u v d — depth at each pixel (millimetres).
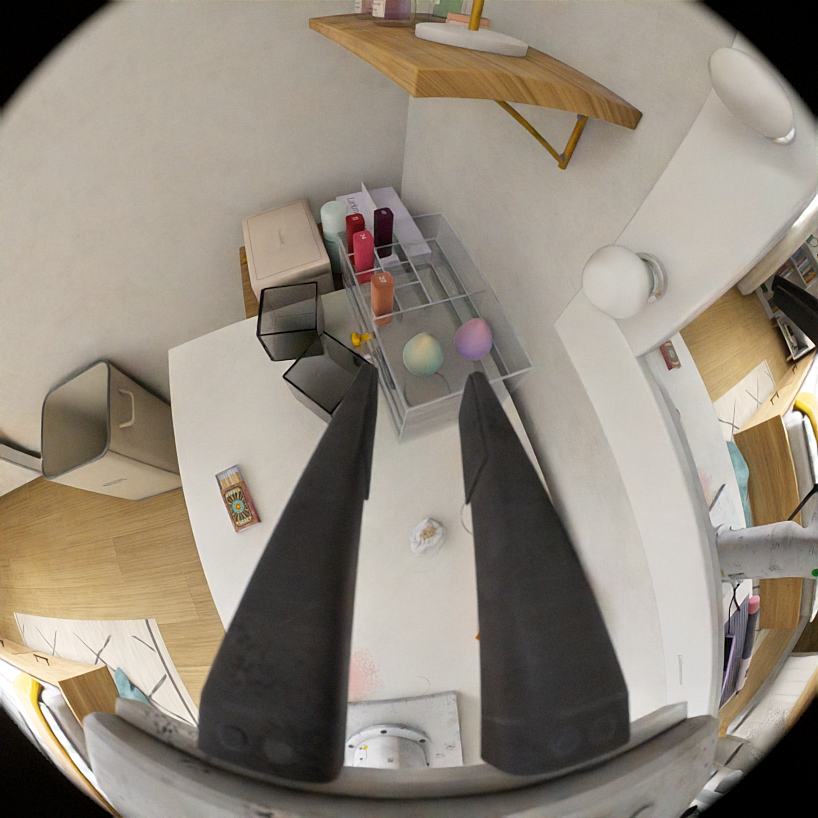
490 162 354
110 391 695
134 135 295
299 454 443
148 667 830
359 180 624
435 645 375
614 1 61
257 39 245
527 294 402
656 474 219
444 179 484
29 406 667
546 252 335
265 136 442
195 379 465
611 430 266
